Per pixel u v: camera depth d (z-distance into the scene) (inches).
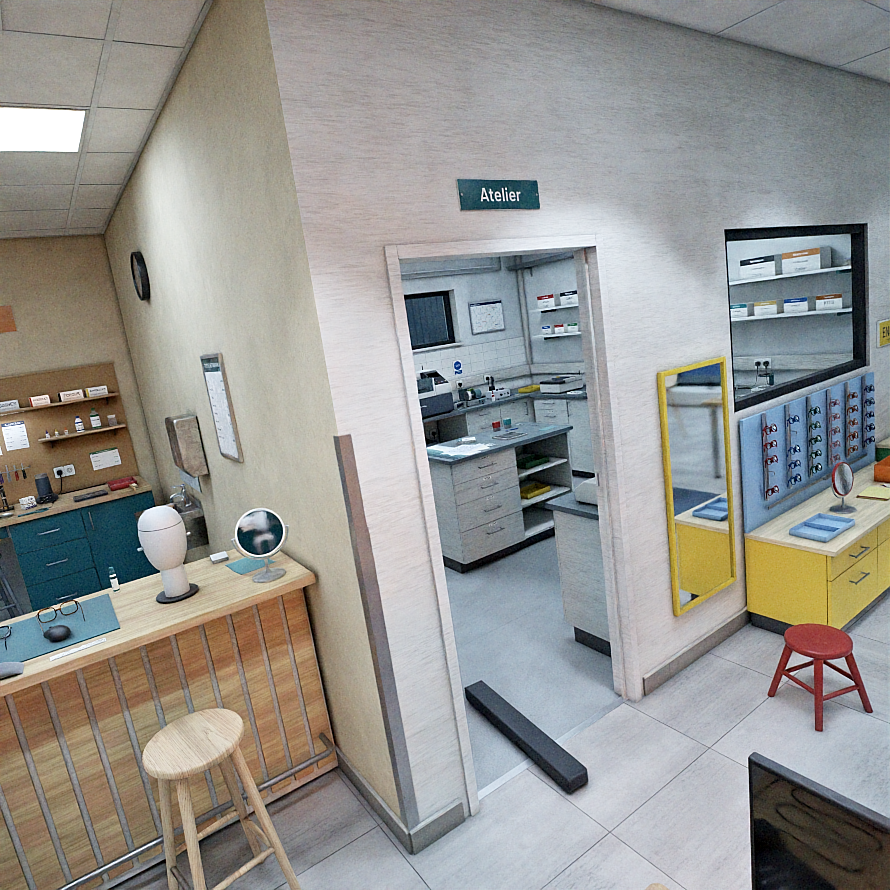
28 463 184.30
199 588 88.96
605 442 99.65
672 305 104.56
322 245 68.45
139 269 143.83
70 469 190.74
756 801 28.10
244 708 90.60
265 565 89.57
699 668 114.20
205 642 87.09
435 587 80.85
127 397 198.94
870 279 148.10
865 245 146.50
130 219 148.51
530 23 82.51
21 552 164.84
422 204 75.27
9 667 69.82
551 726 104.30
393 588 77.34
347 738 95.31
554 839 81.53
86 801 79.31
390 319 74.05
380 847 84.24
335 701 96.08
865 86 139.59
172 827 73.54
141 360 181.83
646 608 107.21
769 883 28.45
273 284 78.02
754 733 95.39
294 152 65.79
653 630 108.91
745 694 104.91
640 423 102.17
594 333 96.47
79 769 78.58
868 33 113.29
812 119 126.77
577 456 249.50
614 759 94.50
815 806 25.61
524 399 264.15
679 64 100.87
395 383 75.15
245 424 103.09
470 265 271.90
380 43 70.37
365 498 74.08
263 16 63.56
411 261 78.25
